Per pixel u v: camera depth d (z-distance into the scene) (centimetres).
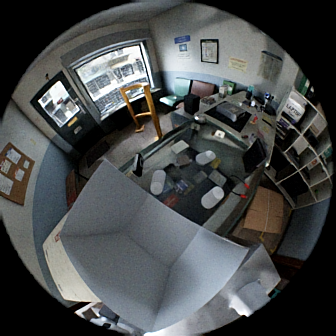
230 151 55.9
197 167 76.1
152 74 173.5
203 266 10.0
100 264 10.5
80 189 136.3
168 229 30.1
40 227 34.8
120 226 28.5
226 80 92.1
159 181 38.2
